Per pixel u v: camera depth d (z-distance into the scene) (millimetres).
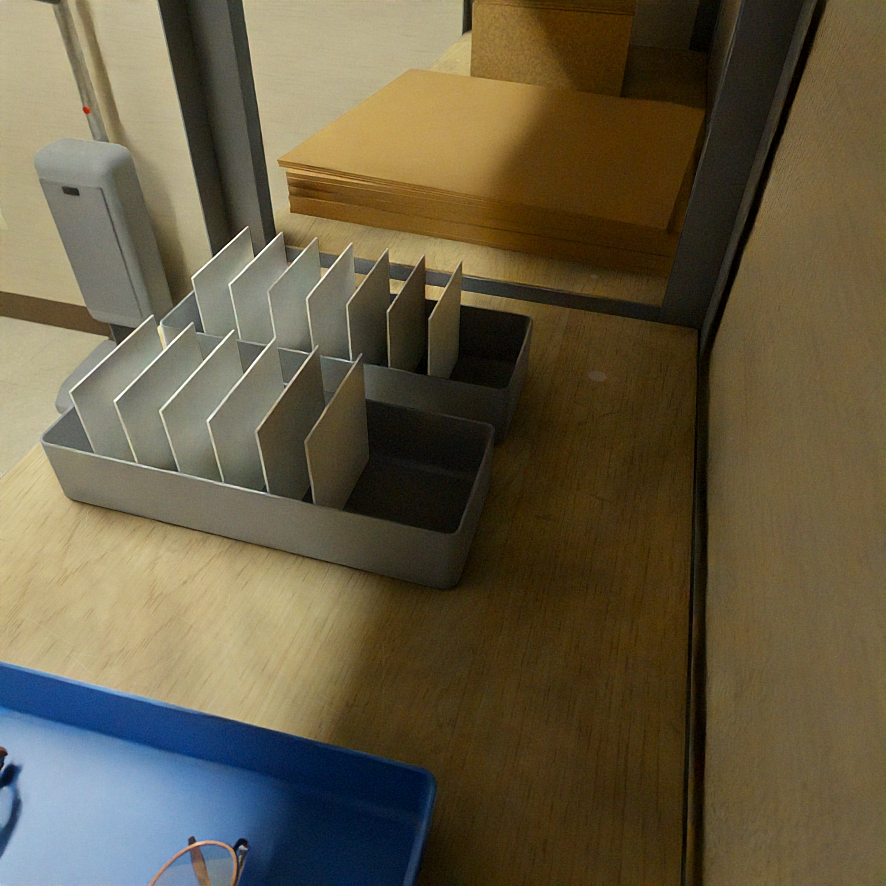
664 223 657
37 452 490
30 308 2245
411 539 389
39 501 457
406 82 948
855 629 213
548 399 546
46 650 380
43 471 477
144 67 1633
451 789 333
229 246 527
